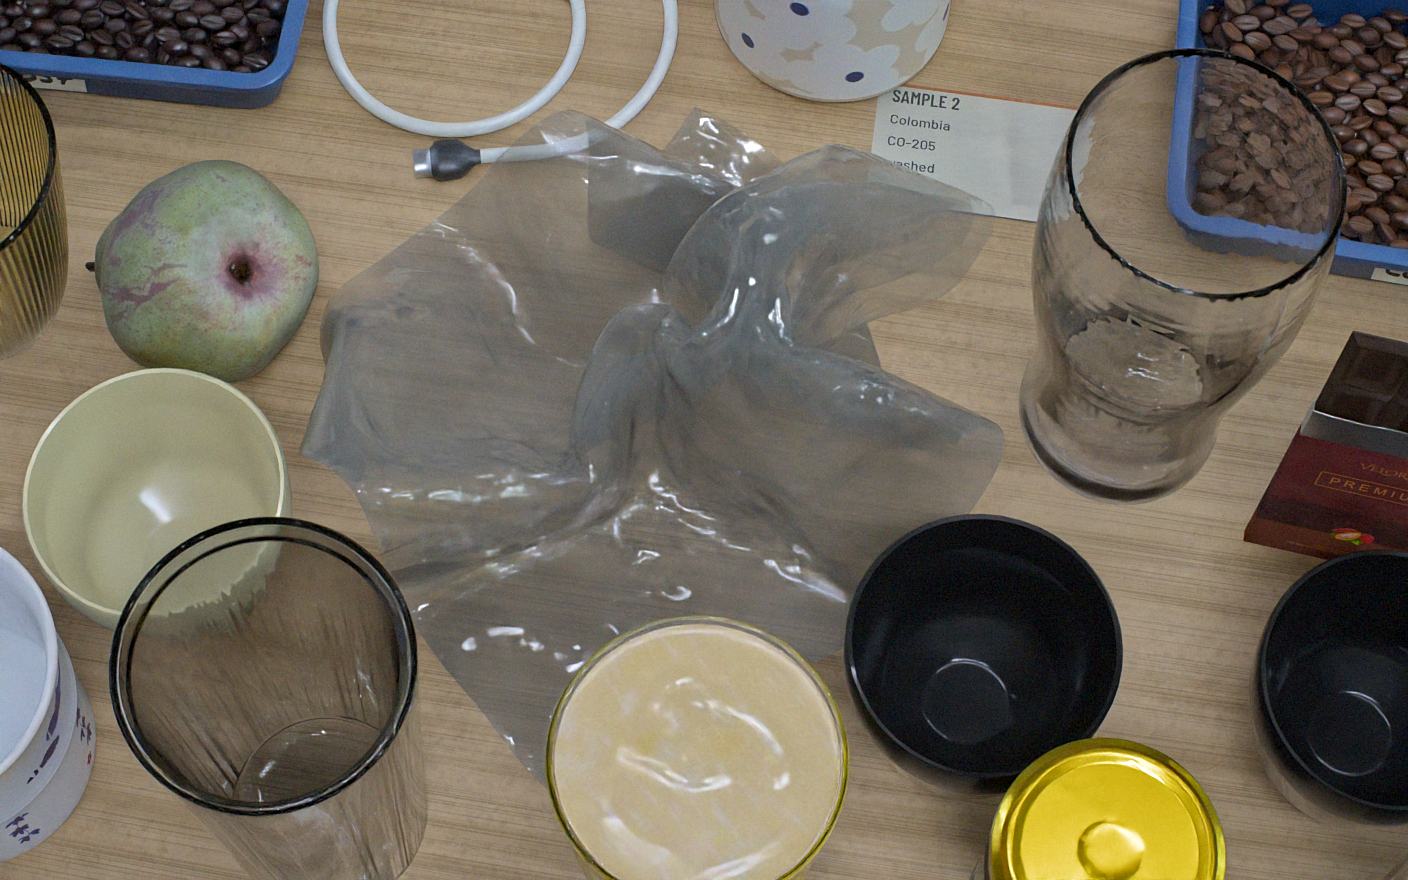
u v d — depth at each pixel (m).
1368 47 0.917
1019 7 0.937
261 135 0.911
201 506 0.840
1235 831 0.806
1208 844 0.711
